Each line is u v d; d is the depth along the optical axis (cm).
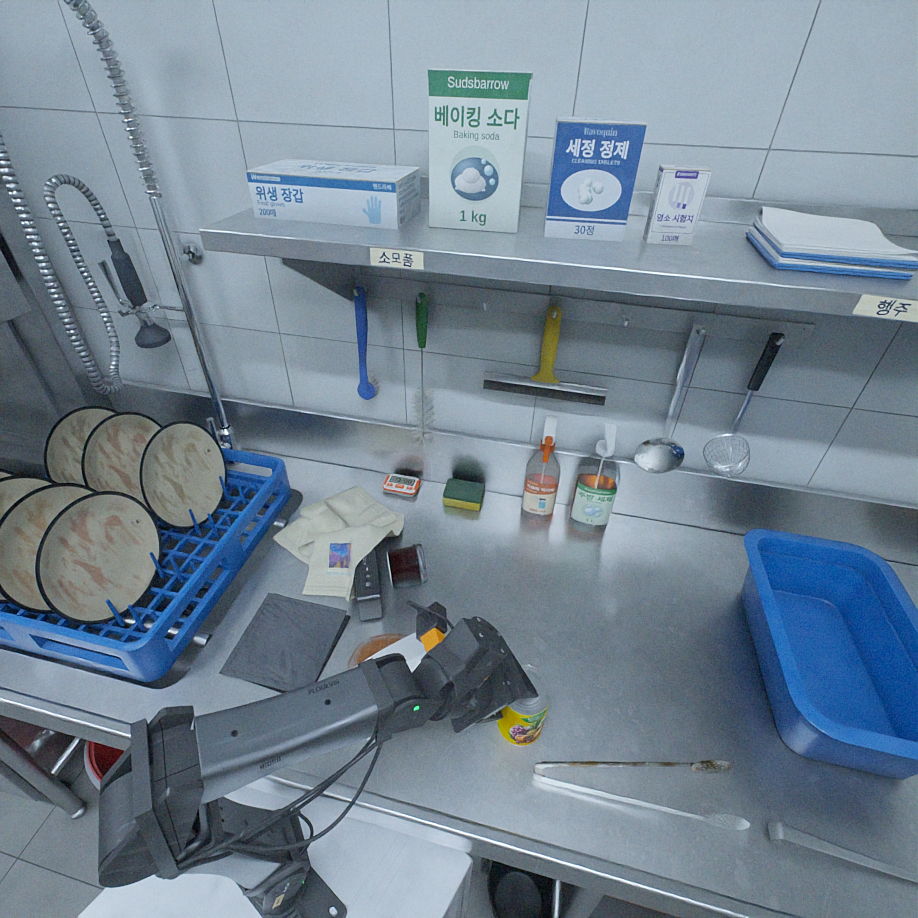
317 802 73.4
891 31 65.2
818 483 104.9
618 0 69.3
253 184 73.0
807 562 97.4
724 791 74.0
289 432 128.5
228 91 87.1
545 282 63.9
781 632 80.3
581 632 94.3
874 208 75.1
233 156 93.3
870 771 75.7
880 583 90.5
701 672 88.5
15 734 125.4
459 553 108.8
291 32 80.0
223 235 70.2
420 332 100.3
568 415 109.2
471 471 122.2
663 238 69.3
